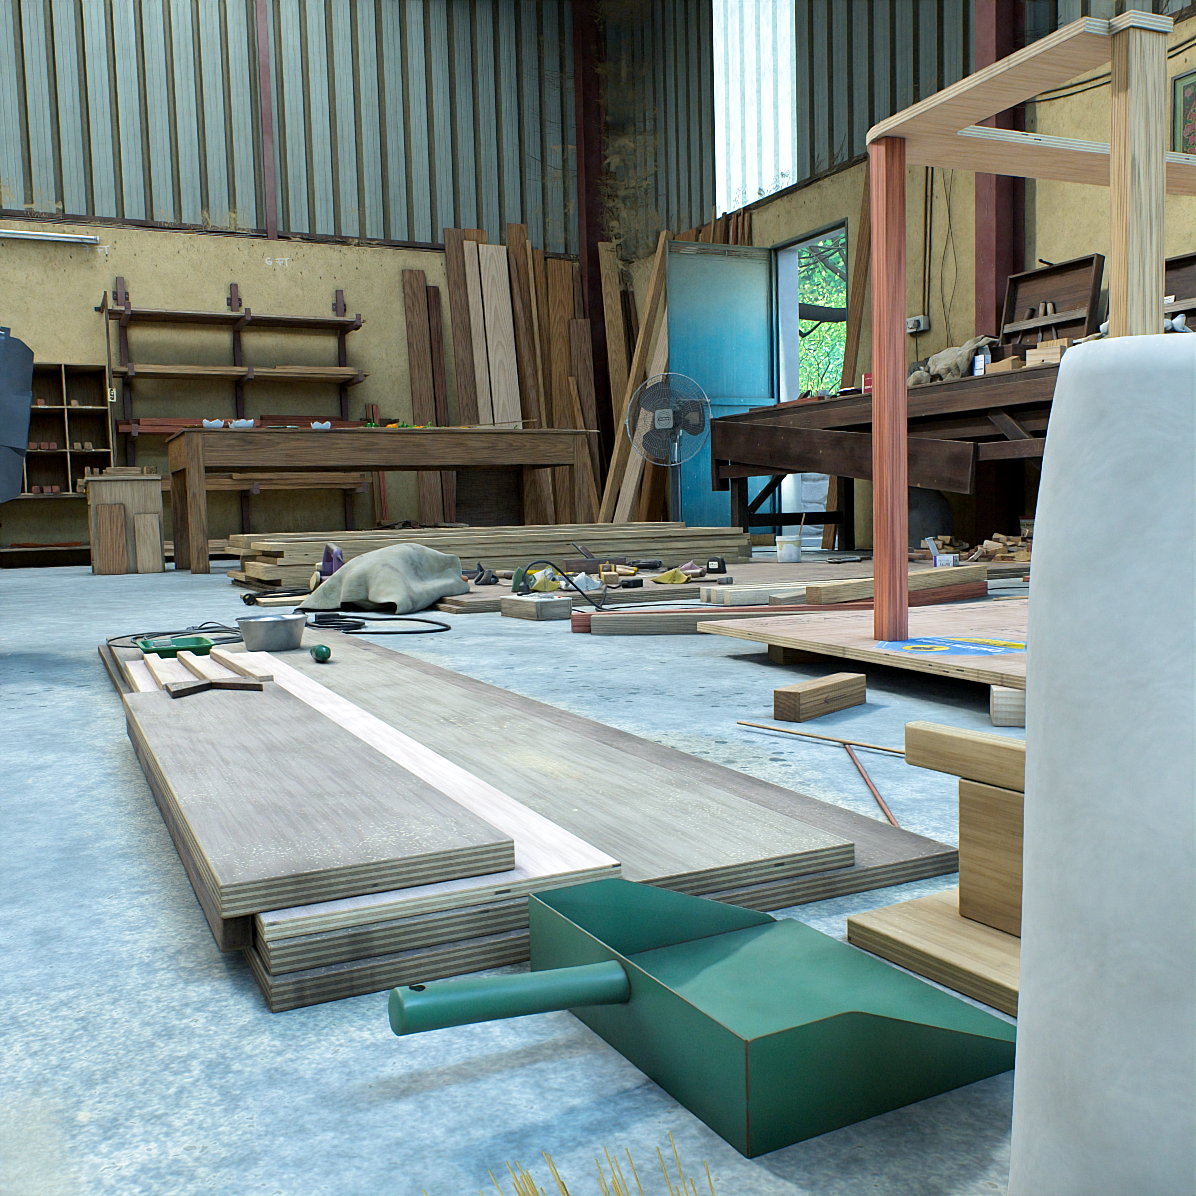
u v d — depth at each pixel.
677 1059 0.571
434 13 9.649
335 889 0.739
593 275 10.219
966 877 0.761
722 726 1.553
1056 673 0.304
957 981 0.691
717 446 6.971
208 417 8.969
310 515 9.354
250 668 1.785
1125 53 1.442
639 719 1.621
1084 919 0.288
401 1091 0.591
